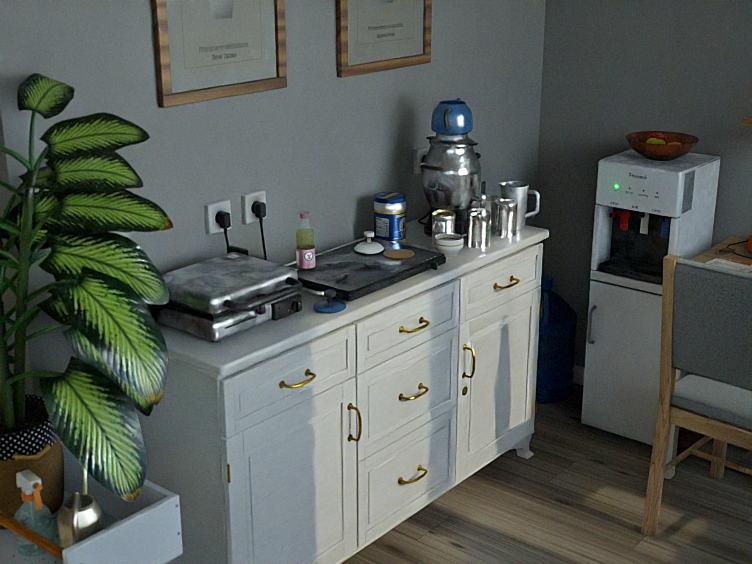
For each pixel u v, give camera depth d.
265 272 2.760
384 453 3.134
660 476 3.321
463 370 3.386
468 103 3.873
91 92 2.606
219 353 2.585
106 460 2.290
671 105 3.923
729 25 3.718
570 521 3.456
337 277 3.010
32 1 2.434
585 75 4.112
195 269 2.782
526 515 3.491
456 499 3.587
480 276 3.350
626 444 3.960
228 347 2.621
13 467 2.393
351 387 2.943
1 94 2.421
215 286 2.655
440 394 3.313
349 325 2.894
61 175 2.322
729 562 3.239
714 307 3.027
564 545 3.325
